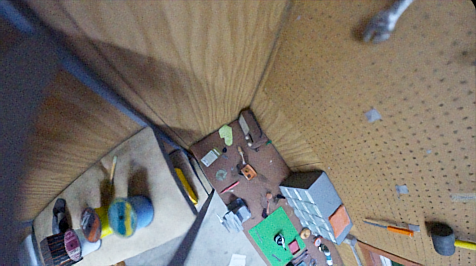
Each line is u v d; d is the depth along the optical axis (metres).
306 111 0.391
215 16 0.183
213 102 0.523
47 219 0.235
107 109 0.232
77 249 0.166
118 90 0.215
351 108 0.238
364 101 0.183
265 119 0.730
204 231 1.368
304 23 0.197
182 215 0.296
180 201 0.309
